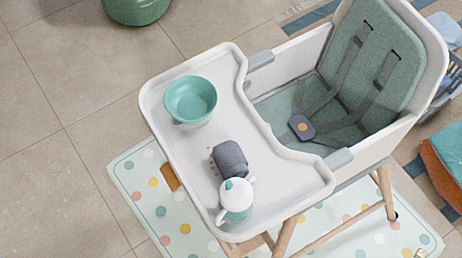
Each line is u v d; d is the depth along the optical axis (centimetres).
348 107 136.3
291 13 229.3
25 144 194.9
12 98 205.3
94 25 224.8
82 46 218.8
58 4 230.7
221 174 104.2
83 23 225.3
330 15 228.2
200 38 221.6
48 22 225.4
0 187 185.9
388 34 112.7
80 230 178.1
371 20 115.7
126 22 219.8
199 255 173.8
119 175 188.5
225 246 143.2
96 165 190.7
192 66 120.2
